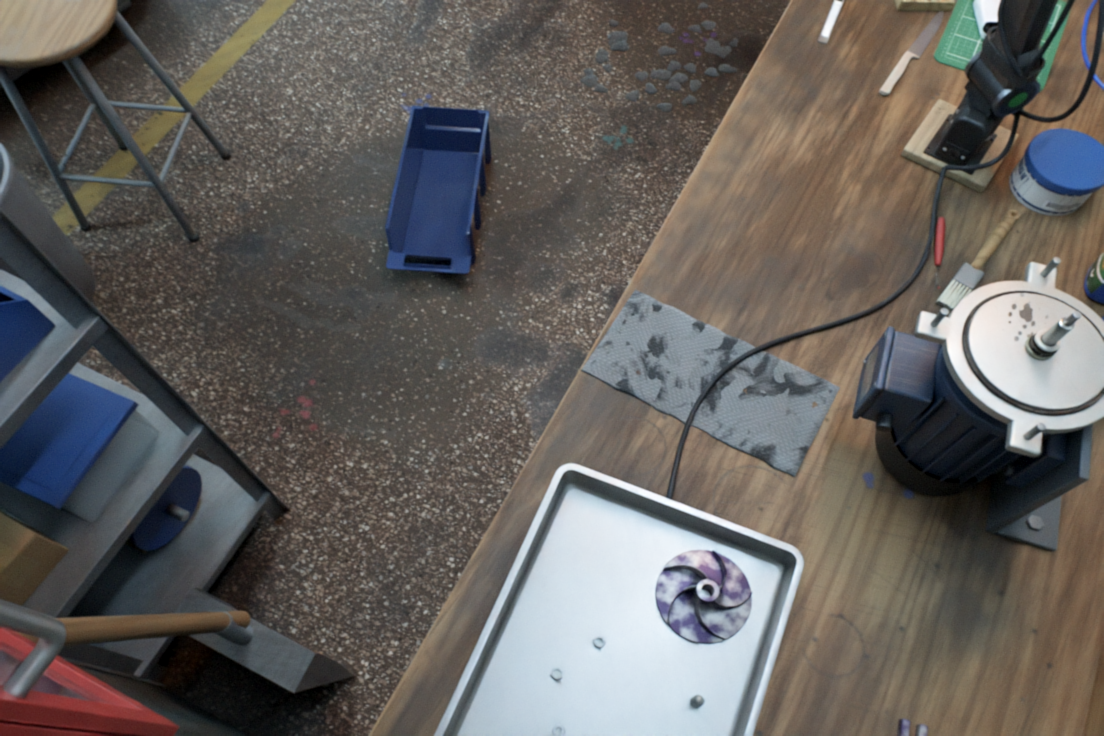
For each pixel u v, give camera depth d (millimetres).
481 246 2276
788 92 1321
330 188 2363
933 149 1244
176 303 2186
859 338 1118
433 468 1983
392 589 1853
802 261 1174
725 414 1060
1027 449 765
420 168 2395
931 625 948
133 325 2154
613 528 993
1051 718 904
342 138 2447
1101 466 1037
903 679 921
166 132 2451
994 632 945
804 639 940
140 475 1422
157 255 2254
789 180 1240
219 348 2126
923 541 992
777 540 951
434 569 1874
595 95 2533
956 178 1236
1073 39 1380
